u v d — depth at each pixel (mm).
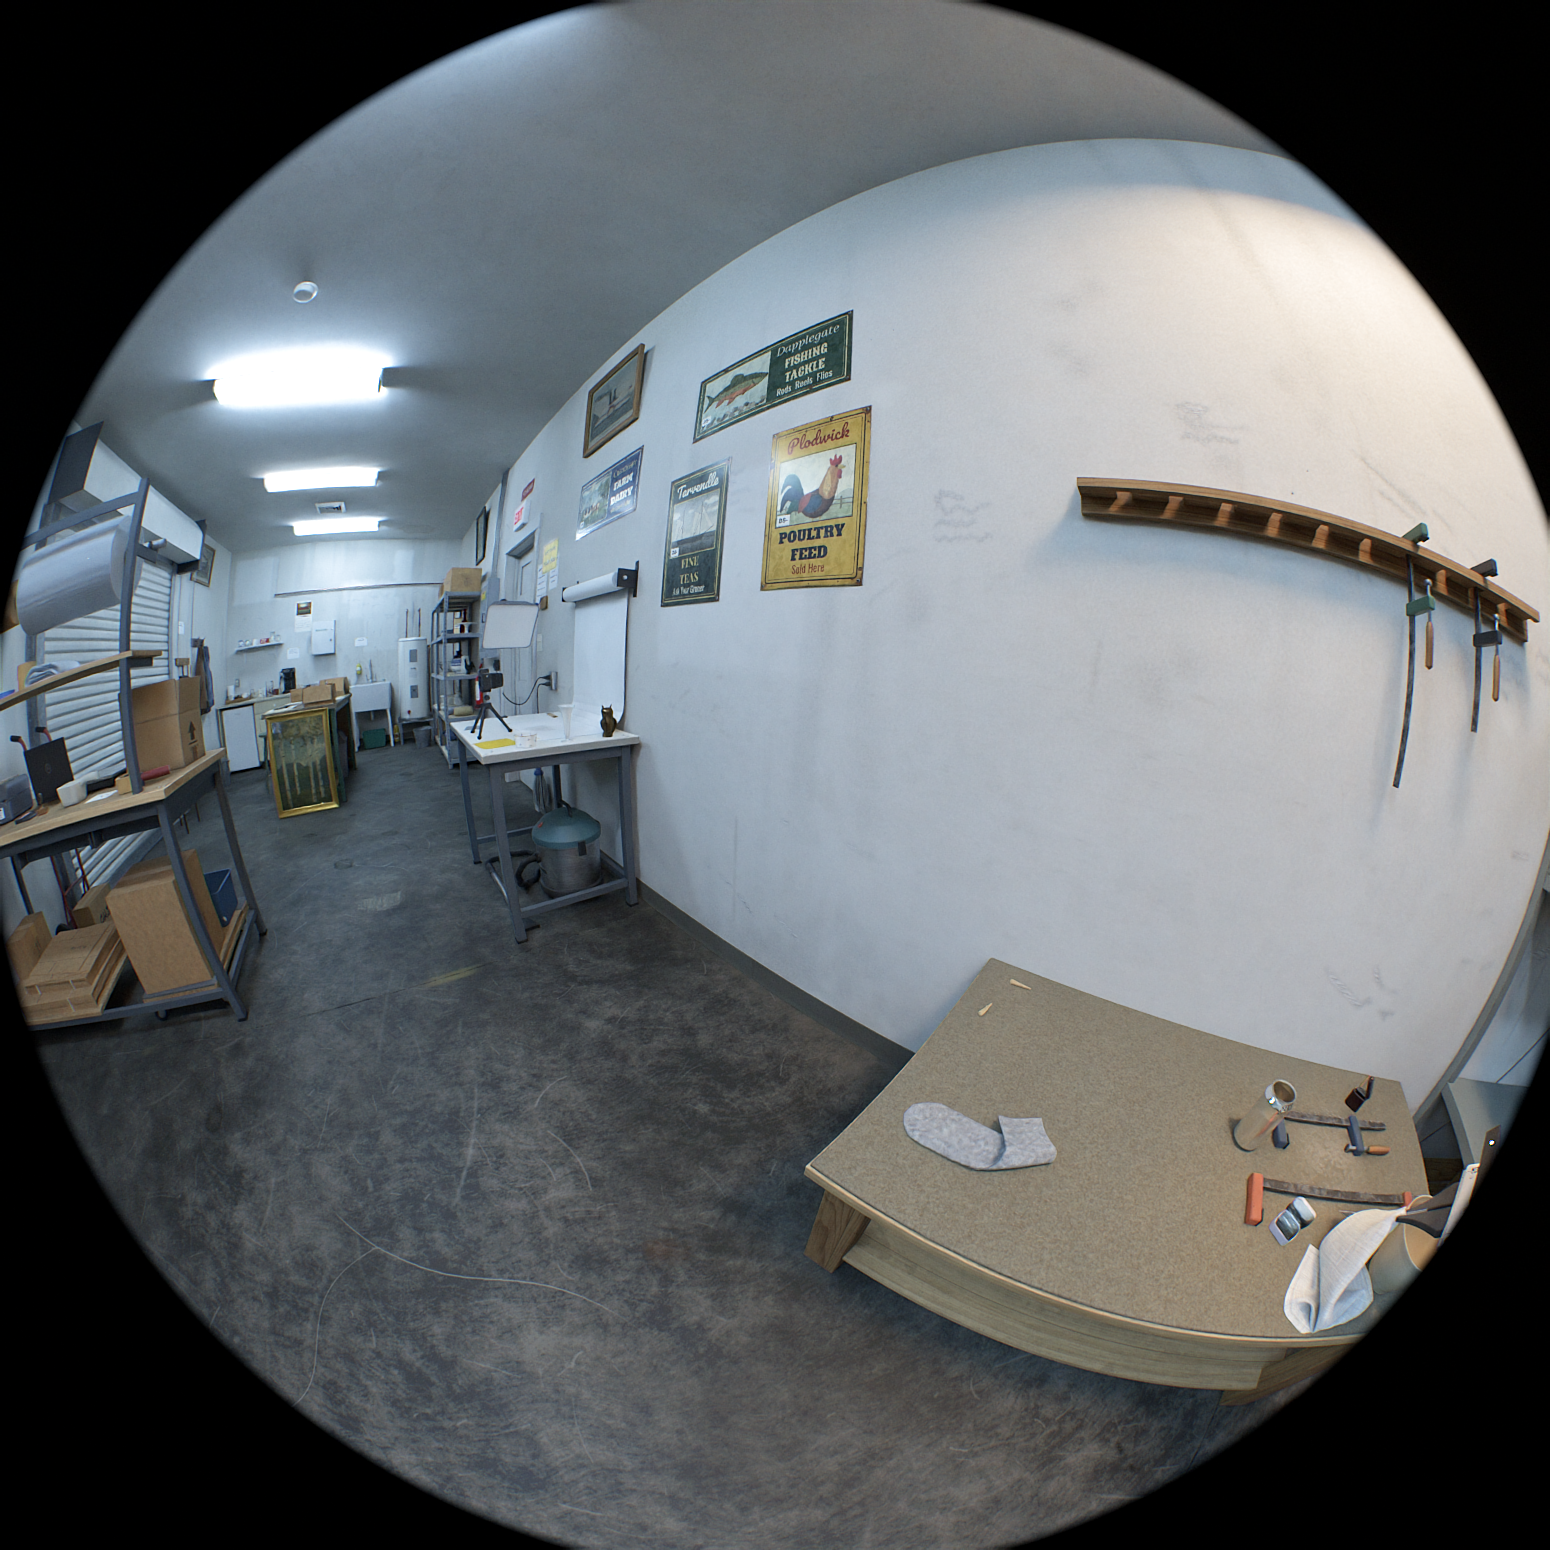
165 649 1231
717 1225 679
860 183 605
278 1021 747
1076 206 328
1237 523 458
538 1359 254
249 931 920
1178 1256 203
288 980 933
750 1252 617
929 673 982
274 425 1008
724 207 750
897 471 926
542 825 1849
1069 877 825
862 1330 427
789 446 1114
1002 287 587
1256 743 532
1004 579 824
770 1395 276
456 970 1350
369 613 4382
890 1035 1201
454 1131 738
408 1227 420
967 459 807
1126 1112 479
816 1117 1015
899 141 371
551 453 2387
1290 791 488
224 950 736
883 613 1032
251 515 1872
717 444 1310
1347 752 389
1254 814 546
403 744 4884
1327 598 371
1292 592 425
